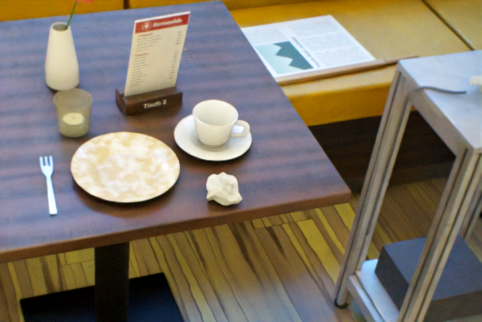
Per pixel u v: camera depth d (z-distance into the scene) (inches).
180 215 55.74
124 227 54.51
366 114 91.93
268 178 59.22
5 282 89.21
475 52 72.08
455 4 103.86
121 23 73.01
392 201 103.65
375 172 76.98
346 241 97.81
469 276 81.19
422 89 67.39
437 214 68.29
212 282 91.48
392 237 98.89
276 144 62.15
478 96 67.13
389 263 82.71
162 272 91.36
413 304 74.34
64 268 91.33
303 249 96.29
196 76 67.90
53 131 61.26
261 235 97.45
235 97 66.16
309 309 89.69
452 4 103.80
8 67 66.80
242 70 69.05
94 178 57.23
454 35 98.28
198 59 69.76
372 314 82.57
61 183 57.17
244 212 56.71
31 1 90.34
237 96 66.28
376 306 82.85
